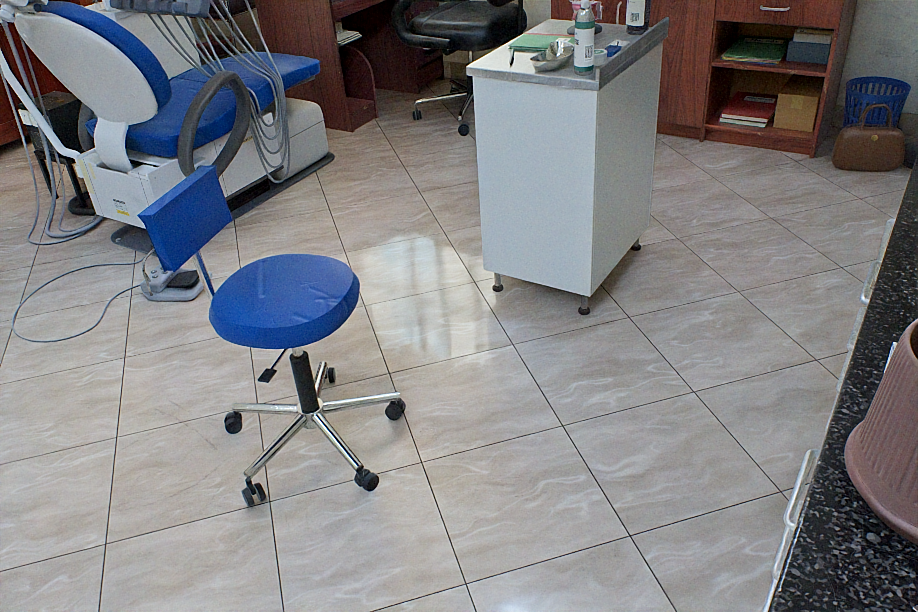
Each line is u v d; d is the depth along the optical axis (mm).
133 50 2675
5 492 2126
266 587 1810
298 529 1946
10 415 2398
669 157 3617
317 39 3966
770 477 1977
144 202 3047
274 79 3334
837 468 827
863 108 3408
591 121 2224
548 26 2641
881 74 3573
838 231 2956
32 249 3306
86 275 3088
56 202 3689
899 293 1081
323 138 3801
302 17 3945
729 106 3733
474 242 3085
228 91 3256
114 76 2765
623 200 2592
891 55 3514
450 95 4194
